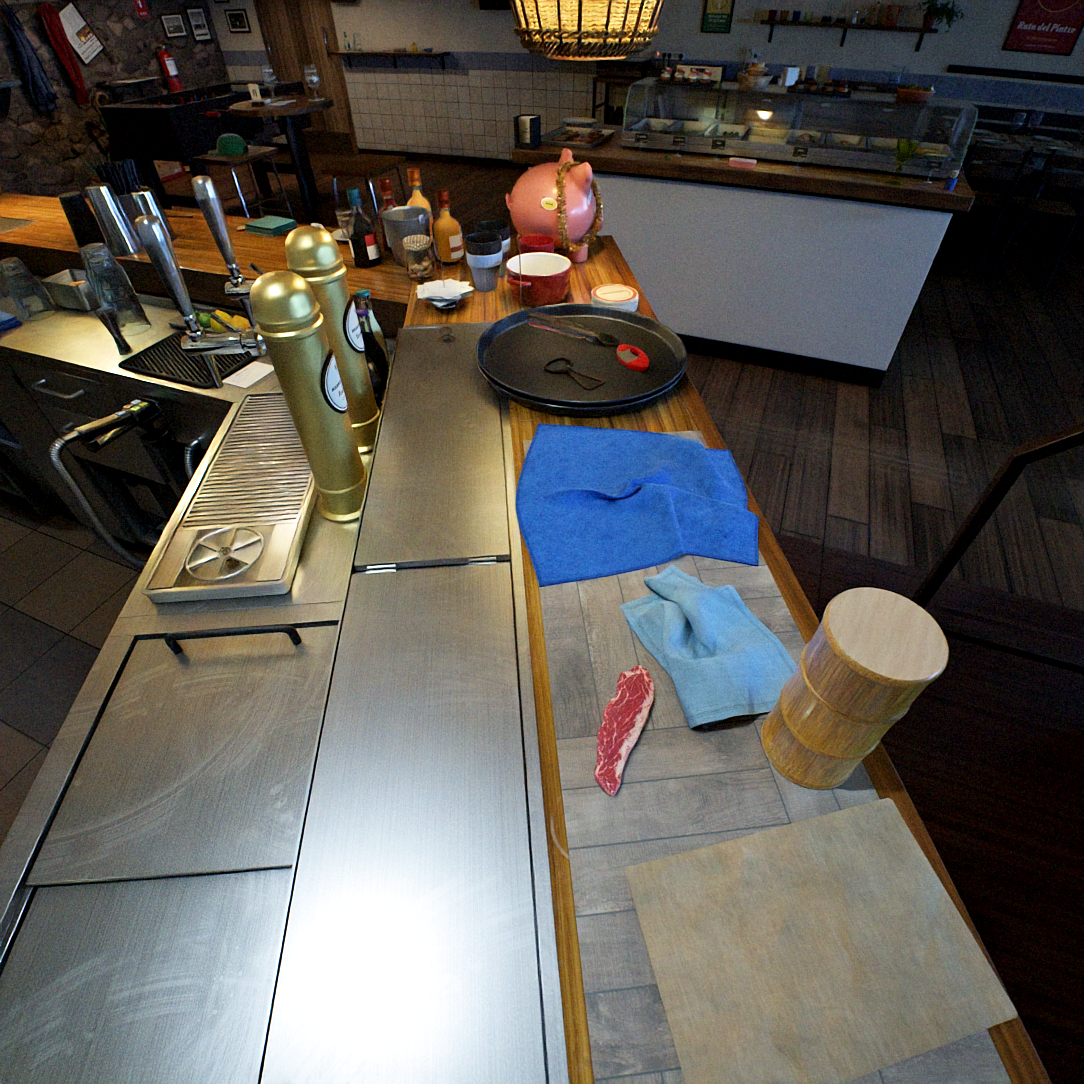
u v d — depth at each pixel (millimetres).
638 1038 406
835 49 4766
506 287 1389
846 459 2547
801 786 535
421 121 6445
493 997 424
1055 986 1197
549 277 1246
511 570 750
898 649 416
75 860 601
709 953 442
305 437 867
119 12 5603
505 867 488
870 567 2085
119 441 1572
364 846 500
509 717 588
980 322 3579
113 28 5600
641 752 561
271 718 724
